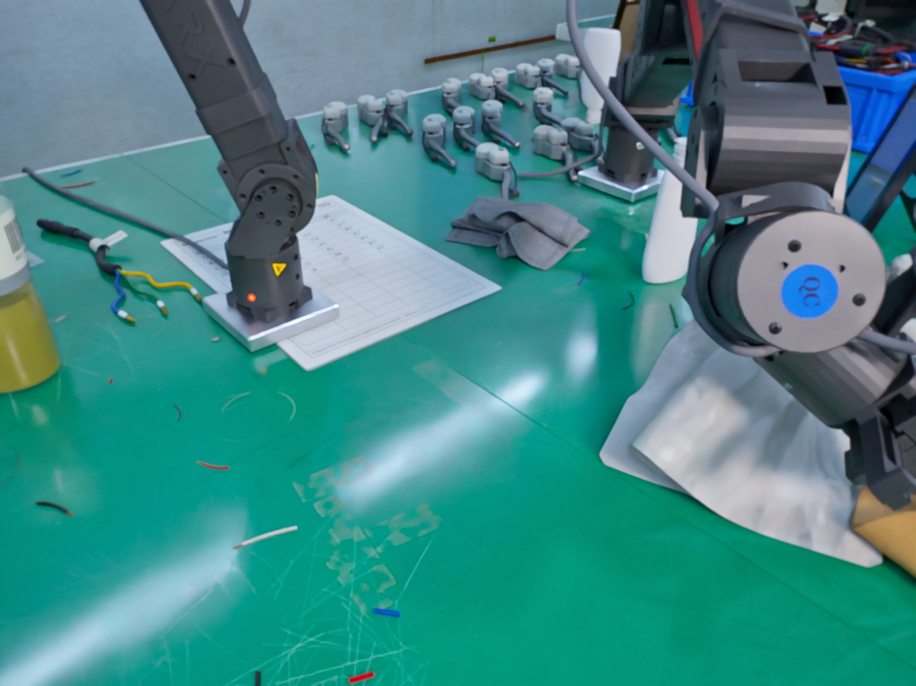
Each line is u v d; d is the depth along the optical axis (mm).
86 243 772
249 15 3050
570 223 781
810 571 423
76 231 771
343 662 371
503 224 775
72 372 577
